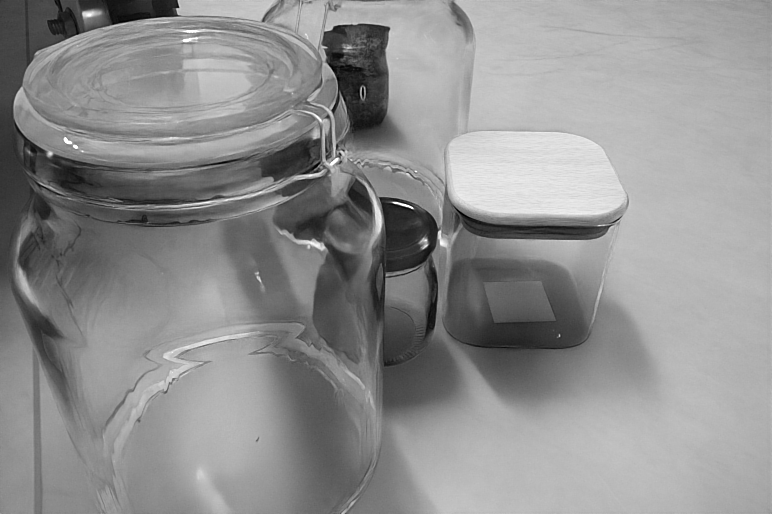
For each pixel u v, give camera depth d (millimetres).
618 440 393
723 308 486
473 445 388
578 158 436
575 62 846
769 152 670
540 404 413
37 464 374
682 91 781
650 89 785
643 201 596
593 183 412
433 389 421
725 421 406
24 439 387
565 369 436
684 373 436
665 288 502
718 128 709
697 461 383
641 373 435
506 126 705
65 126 225
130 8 545
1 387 416
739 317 479
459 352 446
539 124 710
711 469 379
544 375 432
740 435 398
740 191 612
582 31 934
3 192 587
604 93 774
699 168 643
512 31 930
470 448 387
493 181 412
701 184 620
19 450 381
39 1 984
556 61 848
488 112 731
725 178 629
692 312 482
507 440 391
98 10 605
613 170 425
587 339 458
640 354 448
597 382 428
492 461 380
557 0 1040
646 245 544
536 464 379
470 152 440
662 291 500
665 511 358
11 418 398
